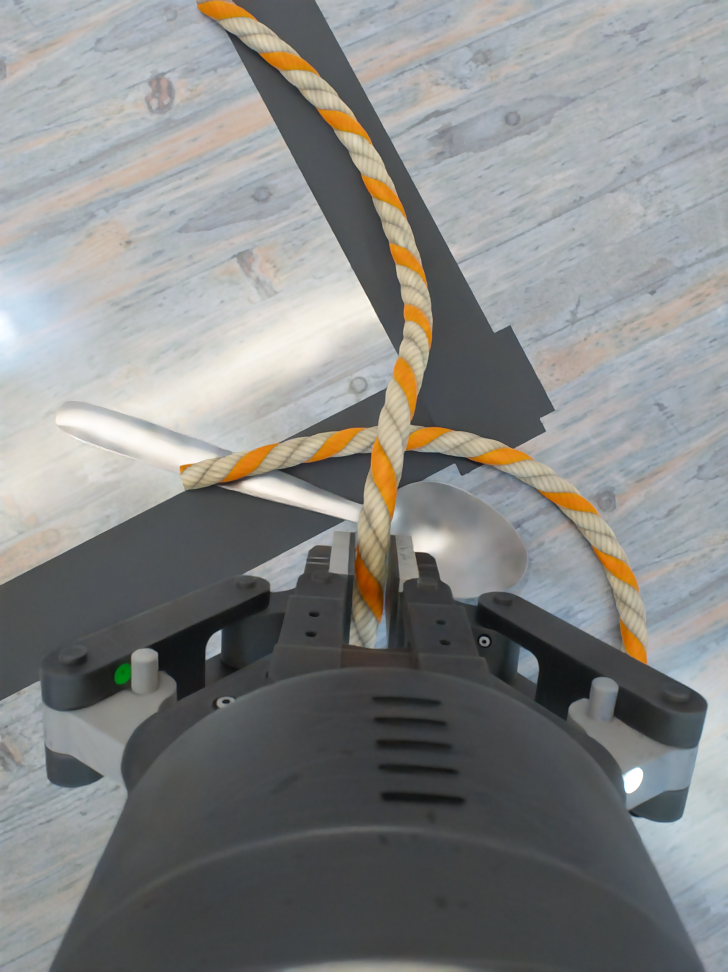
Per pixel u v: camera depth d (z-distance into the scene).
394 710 0.082
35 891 0.266
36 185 0.281
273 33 0.283
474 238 0.292
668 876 0.282
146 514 0.277
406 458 0.285
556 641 0.157
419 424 0.286
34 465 0.275
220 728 0.087
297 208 0.288
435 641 0.143
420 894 0.057
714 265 0.298
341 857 0.061
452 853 0.062
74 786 0.137
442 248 0.291
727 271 0.299
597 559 0.288
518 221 0.294
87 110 0.285
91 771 0.137
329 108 0.282
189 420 0.280
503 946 0.053
